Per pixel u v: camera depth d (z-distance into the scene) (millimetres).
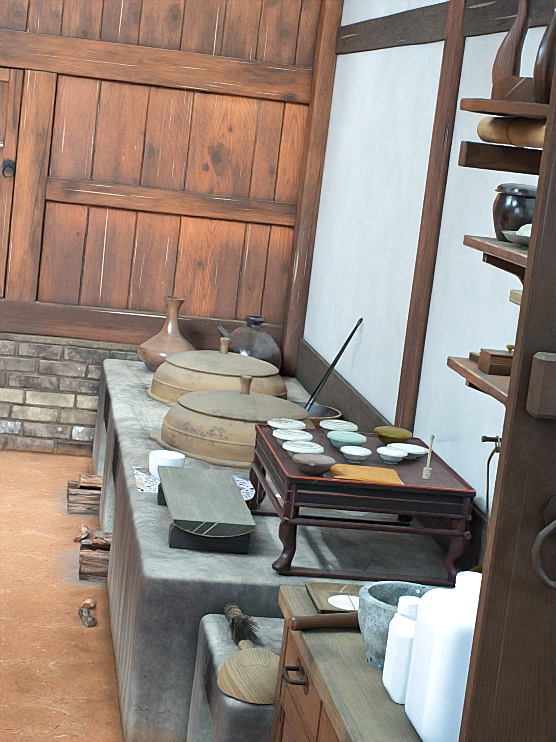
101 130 6471
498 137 2793
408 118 5045
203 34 6462
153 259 6593
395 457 3953
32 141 6400
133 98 6467
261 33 6493
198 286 6638
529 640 2024
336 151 6242
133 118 6481
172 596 3622
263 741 3111
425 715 2274
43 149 6412
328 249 6218
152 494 4337
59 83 6410
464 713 2046
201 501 3956
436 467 3992
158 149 6517
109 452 5375
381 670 2600
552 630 2027
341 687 2502
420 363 4580
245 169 6580
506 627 2015
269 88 6497
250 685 3099
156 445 4970
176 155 6532
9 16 6338
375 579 3745
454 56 4451
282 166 6601
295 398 6114
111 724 3817
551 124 1916
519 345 1960
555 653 2034
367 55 5801
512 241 3269
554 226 1931
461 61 4440
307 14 6508
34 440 6580
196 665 3601
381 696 2483
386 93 5411
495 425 3819
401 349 4851
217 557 3796
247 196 6601
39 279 6536
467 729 2032
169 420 4972
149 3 6410
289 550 3715
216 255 6626
